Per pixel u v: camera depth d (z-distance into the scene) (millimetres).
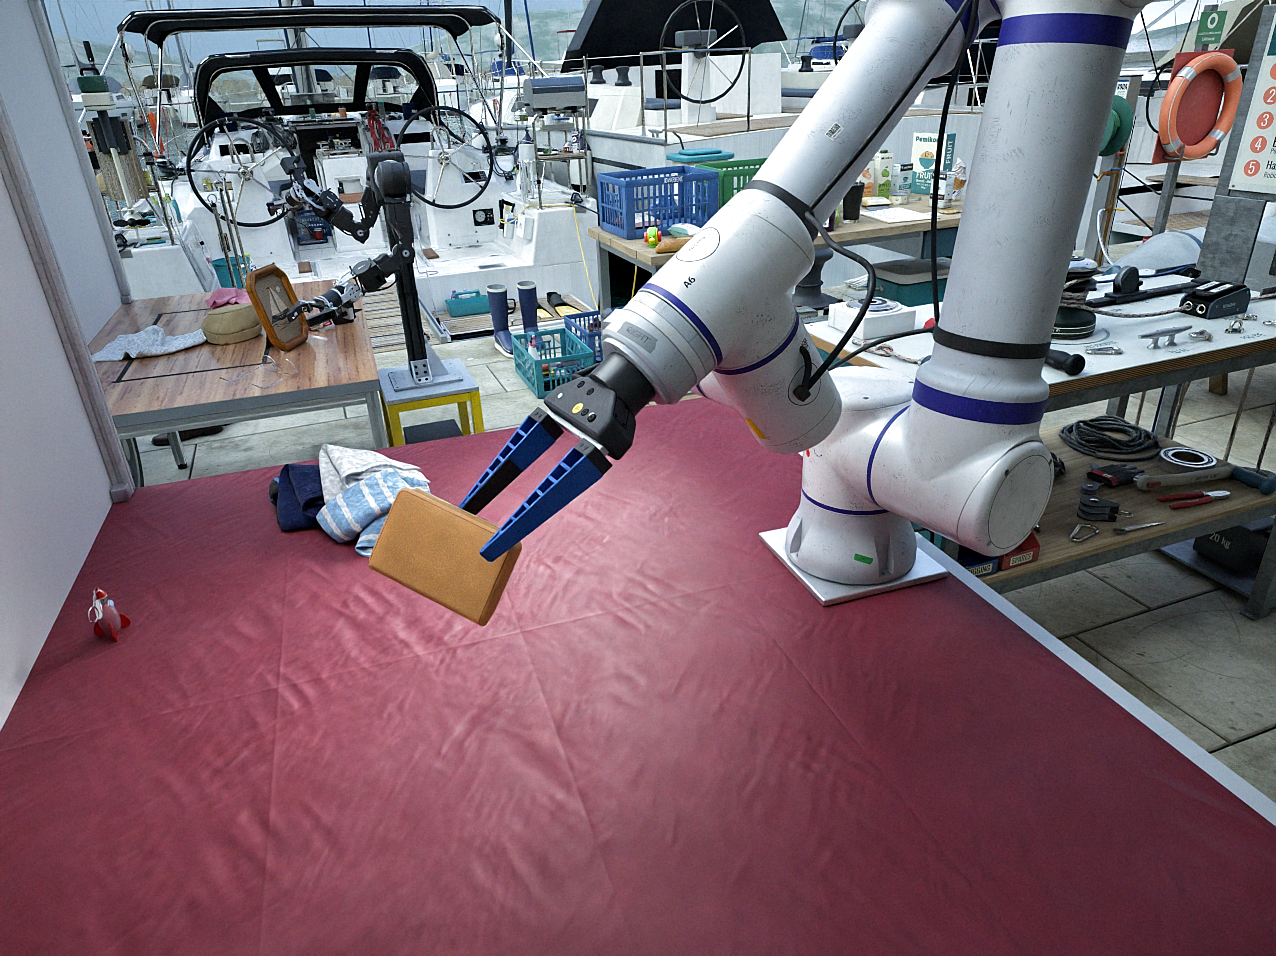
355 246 7906
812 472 1252
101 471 1610
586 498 1576
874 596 1254
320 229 8521
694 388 911
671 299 734
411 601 1293
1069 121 913
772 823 892
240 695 1114
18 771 1010
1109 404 2692
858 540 1245
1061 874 825
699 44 7974
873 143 967
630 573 1338
